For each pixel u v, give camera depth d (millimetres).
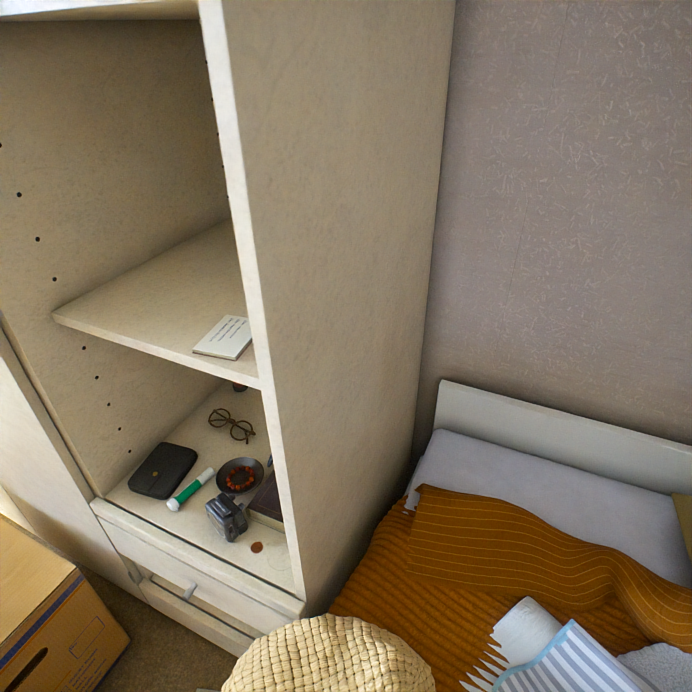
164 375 926
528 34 655
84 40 612
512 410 980
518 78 691
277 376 432
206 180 901
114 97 676
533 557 772
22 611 813
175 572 835
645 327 812
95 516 869
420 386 1123
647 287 775
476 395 1001
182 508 830
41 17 471
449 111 760
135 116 718
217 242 874
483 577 756
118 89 678
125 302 686
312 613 736
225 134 305
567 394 957
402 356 879
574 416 942
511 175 773
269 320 394
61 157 626
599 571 729
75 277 691
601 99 660
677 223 704
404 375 936
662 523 854
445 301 963
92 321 643
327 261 472
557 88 677
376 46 455
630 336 833
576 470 964
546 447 995
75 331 714
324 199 433
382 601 728
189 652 1090
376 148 519
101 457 822
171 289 718
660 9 578
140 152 744
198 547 774
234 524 752
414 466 1297
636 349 841
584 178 727
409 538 814
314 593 719
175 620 1055
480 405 1011
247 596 739
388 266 664
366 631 620
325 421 579
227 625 955
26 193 594
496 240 845
